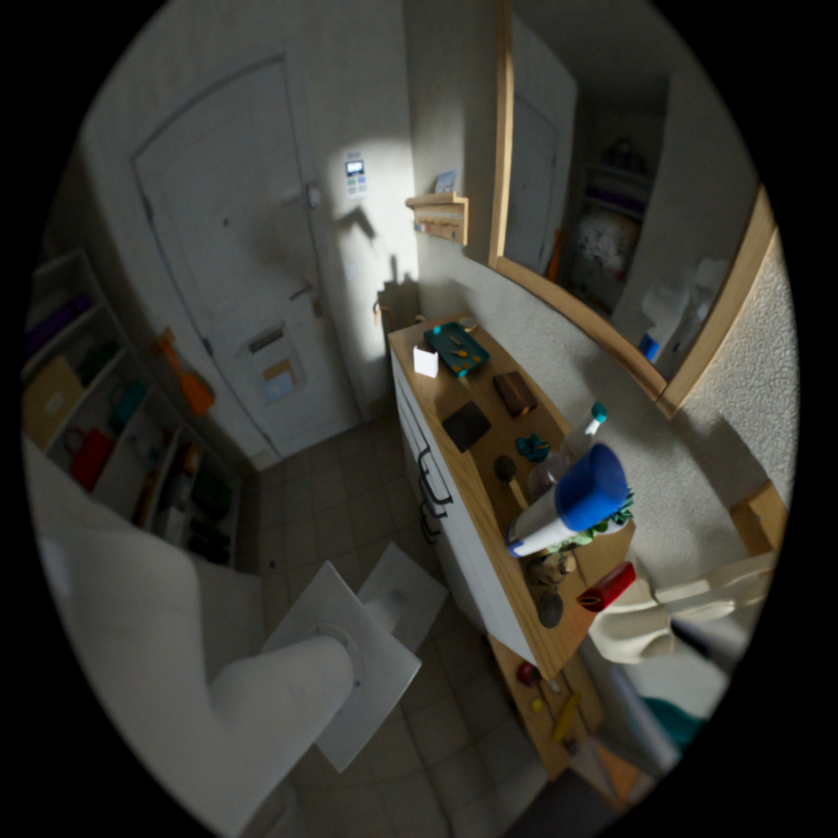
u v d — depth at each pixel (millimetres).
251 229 552
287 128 380
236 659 338
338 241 799
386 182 711
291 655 98
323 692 86
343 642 173
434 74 299
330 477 1338
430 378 495
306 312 928
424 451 473
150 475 419
